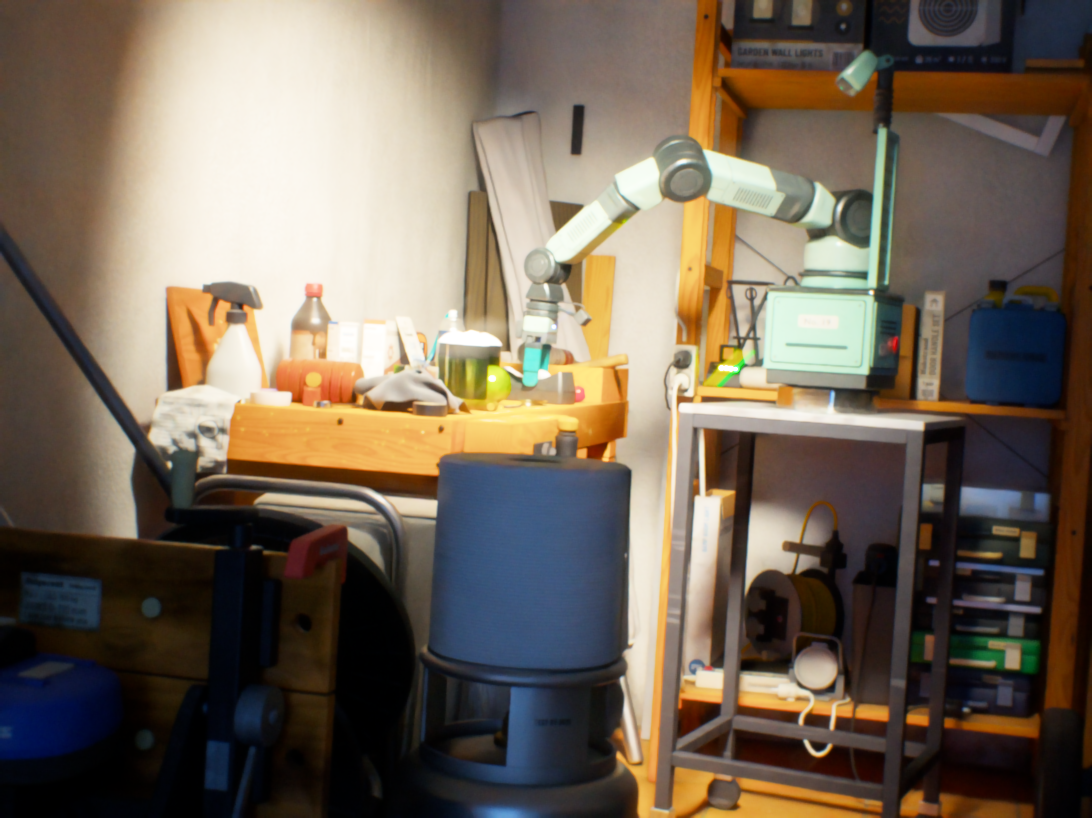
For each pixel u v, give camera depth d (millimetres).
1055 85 3507
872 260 3072
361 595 2001
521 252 4034
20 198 2175
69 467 2343
